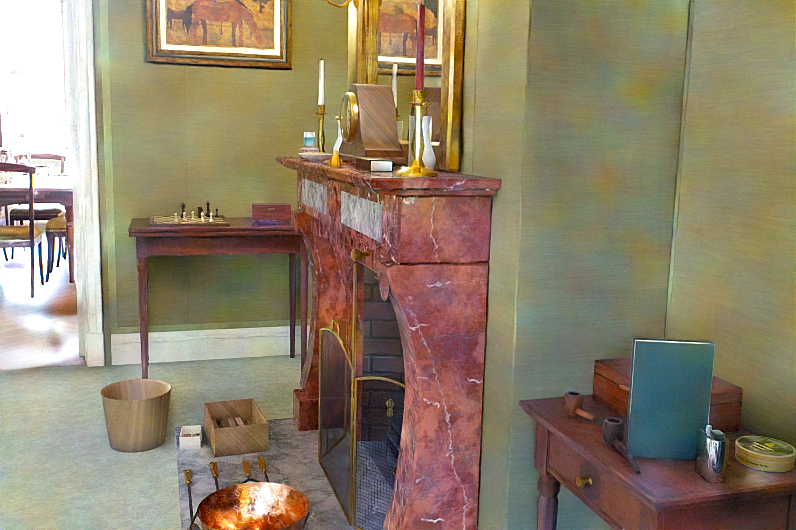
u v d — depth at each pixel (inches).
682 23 70.52
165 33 150.61
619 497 55.66
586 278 71.62
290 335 164.76
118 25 148.80
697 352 54.67
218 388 144.55
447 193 72.09
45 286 233.08
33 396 137.77
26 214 279.48
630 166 71.18
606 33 68.48
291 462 112.49
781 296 60.87
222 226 143.29
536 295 70.38
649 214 72.54
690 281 71.29
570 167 69.43
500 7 71.66
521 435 72.13
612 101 69.65
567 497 74.63
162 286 158.48
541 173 68.70
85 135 149.66
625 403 63.81
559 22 67.04
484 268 74.97
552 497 66.94
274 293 165.40
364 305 117.63
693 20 70.13
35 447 115.89
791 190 59.69
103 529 92.68
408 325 74.22
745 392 64.86
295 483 105.78
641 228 72.51
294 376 152.82
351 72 126.76
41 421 126.17
